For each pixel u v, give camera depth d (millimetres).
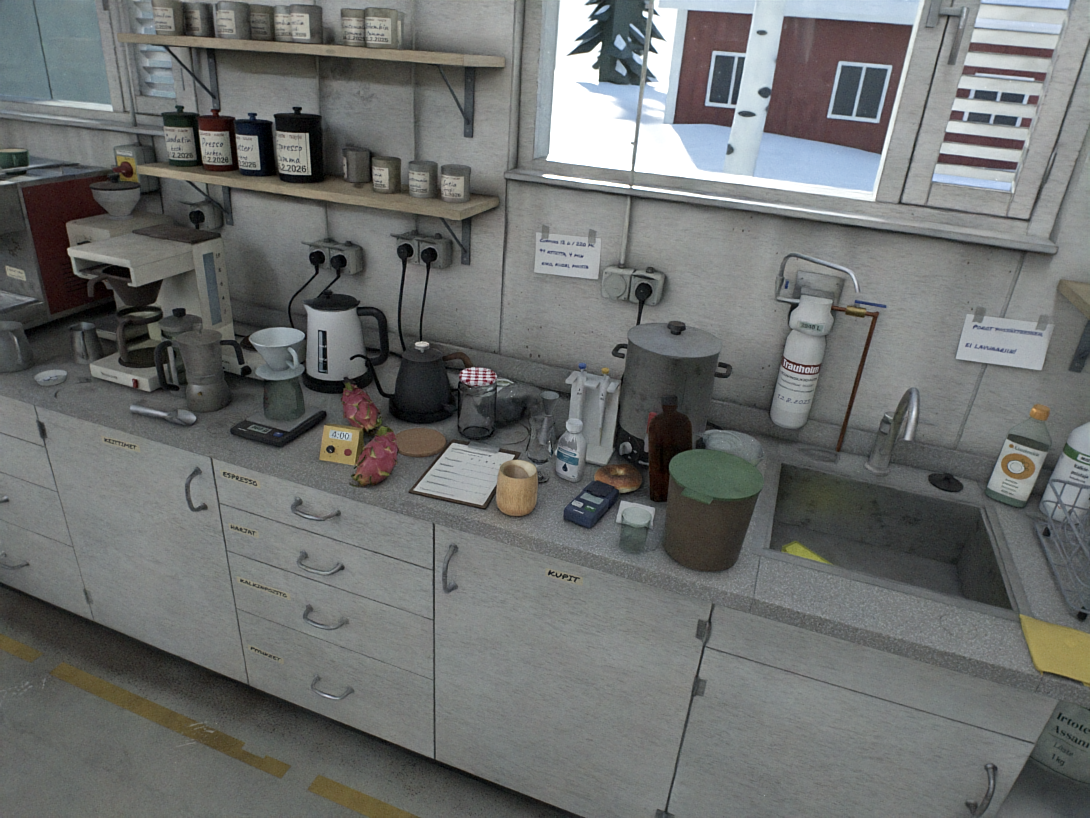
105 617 2082
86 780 1790
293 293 2142
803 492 1663
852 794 1372
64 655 2145
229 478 1639
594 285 1801
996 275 1480
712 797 1505
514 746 1662
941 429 1642
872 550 1635
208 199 2024
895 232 1516
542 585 1435
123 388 1760
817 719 1330
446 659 1624
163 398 1728
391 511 1500
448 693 1669
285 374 1574
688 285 1718
